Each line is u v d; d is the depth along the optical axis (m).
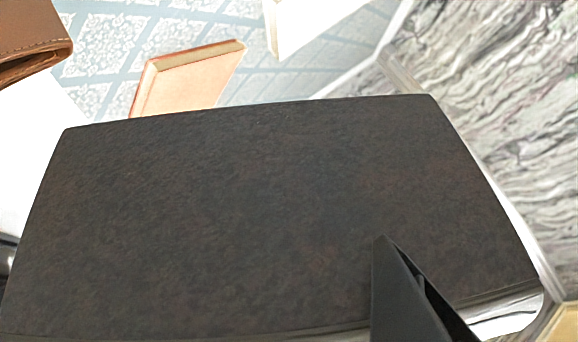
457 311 0.117
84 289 0.126
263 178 0.164
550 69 0.662
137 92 0.467
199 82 0.511
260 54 0.620
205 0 0.410
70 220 0.149
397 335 0.082
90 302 0.122
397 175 0.163
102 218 0.150
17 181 0.424
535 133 0.800
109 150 0.181
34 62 0.161
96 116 0.449
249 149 0.177
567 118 0.688
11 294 0.122
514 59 0.736
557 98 0.686
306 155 0.173
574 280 0.904
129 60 0.408
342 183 0.160
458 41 0.853
